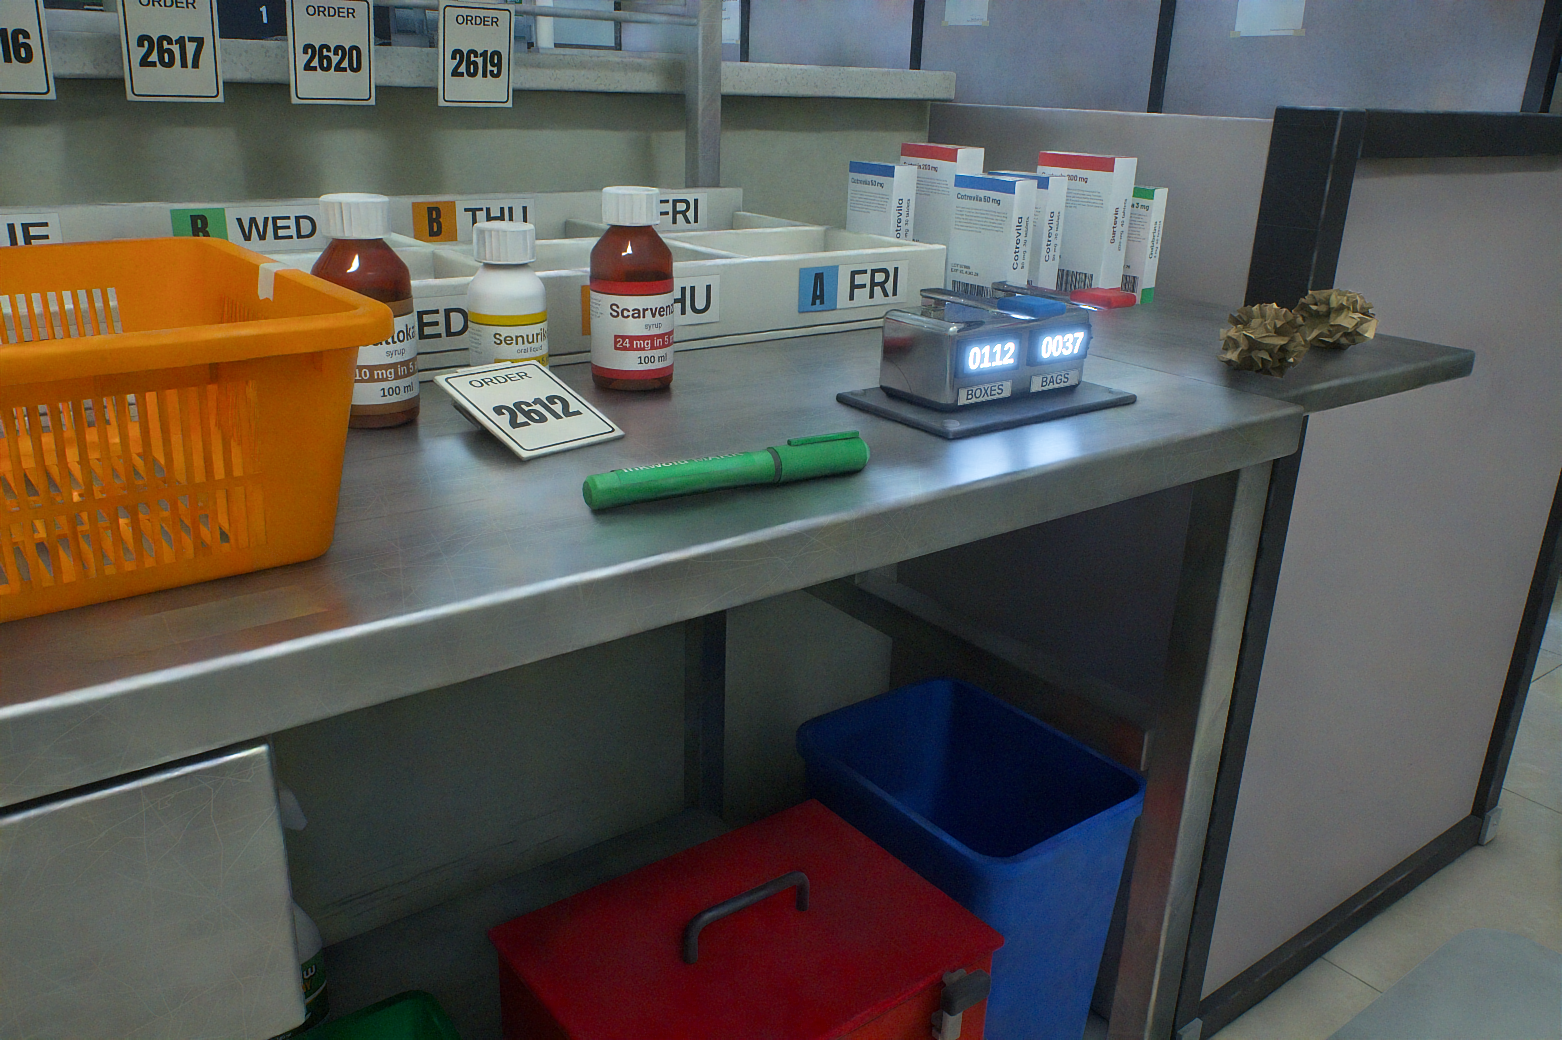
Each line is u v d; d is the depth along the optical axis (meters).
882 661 1.545
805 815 1.029
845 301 0.852
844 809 1.204
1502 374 1.356
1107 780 1.212
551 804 1.287
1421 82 3.169
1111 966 1.351
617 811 1.346
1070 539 1.285
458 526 0.469
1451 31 3.090
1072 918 1.155
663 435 0.597
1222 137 1.064
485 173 1.044
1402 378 0.828
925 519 0.529
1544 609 1.612
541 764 1.264
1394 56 3.210
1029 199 0.901
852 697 1.530
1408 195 1.115
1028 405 0.658
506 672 1.204
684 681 1.351
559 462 0.550
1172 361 0.813
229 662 0.361
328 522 0.429
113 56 0.822
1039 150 1.224
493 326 0.618
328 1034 0.852
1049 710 0.847
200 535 0.400
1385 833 1.546
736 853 0.975
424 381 0.682
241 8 5.591
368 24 0.868
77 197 0.867
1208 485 0.717
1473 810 1.721
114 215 0.792
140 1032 0.381
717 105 1.060
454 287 0.676
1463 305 1.248
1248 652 1.144
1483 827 1.716
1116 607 1.253
